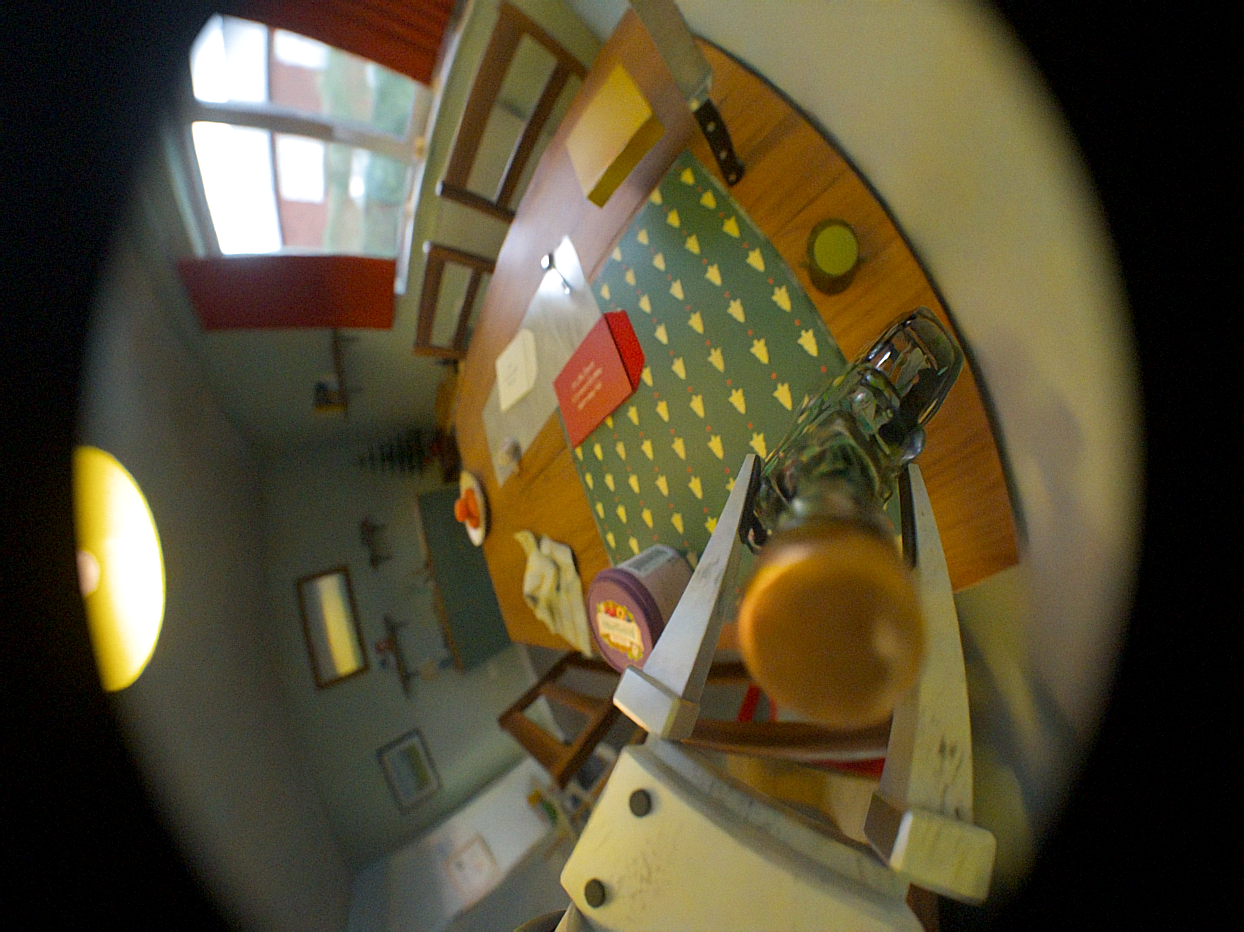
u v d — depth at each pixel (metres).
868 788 0.268
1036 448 0.068
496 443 0.711
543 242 0.467
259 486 1.396
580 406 0.433
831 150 0.151
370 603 1.897
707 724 0.350
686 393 0.307
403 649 1.961
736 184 0.222
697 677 0.073
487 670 2.414
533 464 0.577
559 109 0.962
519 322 0.558
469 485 0.893
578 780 2.497
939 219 0.094
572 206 0.399
